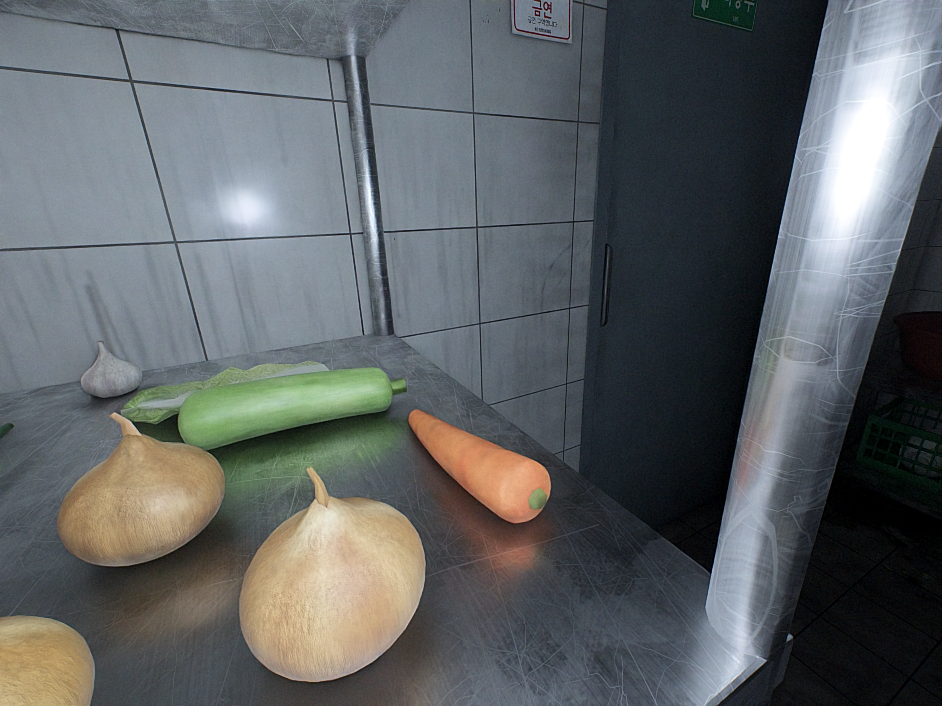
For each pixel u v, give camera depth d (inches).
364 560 6.69
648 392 54.00
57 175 20.79
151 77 21.42
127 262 22.92
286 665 6.18
